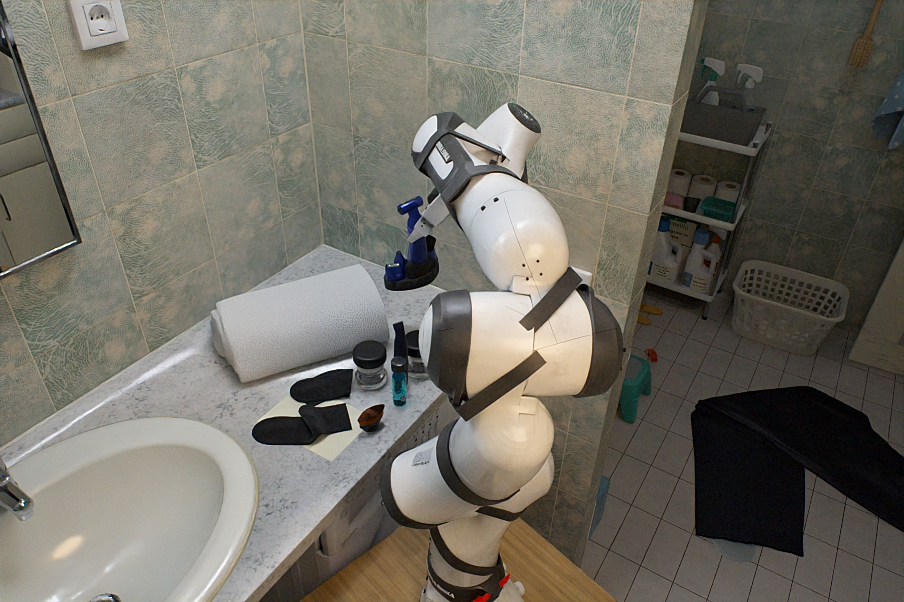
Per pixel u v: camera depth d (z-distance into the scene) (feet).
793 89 8.654
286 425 4.006
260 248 5.129
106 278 4.061
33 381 3.866
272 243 5.226
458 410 2.245
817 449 7.785
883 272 9.120
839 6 7.961
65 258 3.790
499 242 2.306
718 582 6.417
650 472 7.517
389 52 4.446
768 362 9.143
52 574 3.567
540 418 2.312
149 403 4.144
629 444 7.858
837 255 9.344
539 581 3.910
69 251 3.798
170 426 3.940
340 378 4.328
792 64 8.524
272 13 4.487
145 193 4.103
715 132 8.668
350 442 3.917
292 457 3.815
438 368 2.206
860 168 8.668
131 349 4.394
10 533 3.469
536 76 3.958
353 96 4.799
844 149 8.664
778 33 8.443
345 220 5.480
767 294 9.953
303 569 4.300
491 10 3.912
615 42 3.612
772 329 9.745
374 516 4.371
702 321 9.887
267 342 4.227
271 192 5.034
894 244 8.878
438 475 2.795
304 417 3.994
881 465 7.592
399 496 2.937
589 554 6.642
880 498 7.207
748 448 7.774
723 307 10.194
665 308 10.140
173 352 4.550
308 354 4.360
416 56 4.346
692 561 6.600
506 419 2.277
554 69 3.875
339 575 3.914
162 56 3.898
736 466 7.536
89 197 3.796
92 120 3.663
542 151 4.178
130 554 3.741
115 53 3.650
